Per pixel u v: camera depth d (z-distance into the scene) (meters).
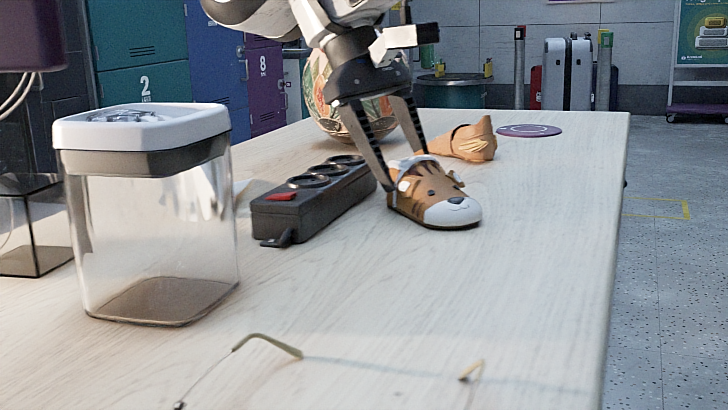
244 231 0.731
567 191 0.834
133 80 2.855
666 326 2.585
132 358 0.471
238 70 3.601
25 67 0.273
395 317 0.518
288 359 0.462
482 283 0.574
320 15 0.744
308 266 0.626
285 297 0.561
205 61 3.322
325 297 0.558
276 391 0.424
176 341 0.493
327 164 0.818
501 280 0.578
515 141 1.135
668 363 2.326
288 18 0.847
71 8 2.411
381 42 0.746
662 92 6.958
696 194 4.249
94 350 0.484
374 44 0.754
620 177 0.890
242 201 0.844
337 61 0.767
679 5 6.427
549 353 0.457
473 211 0.711
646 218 3.833
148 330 0.512
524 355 0.456
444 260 0.628
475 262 0.620
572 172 0.922
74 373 0.454
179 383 0.438
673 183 4.512
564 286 0.562
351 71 0.750
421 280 0.585
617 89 6.763
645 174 4.763
